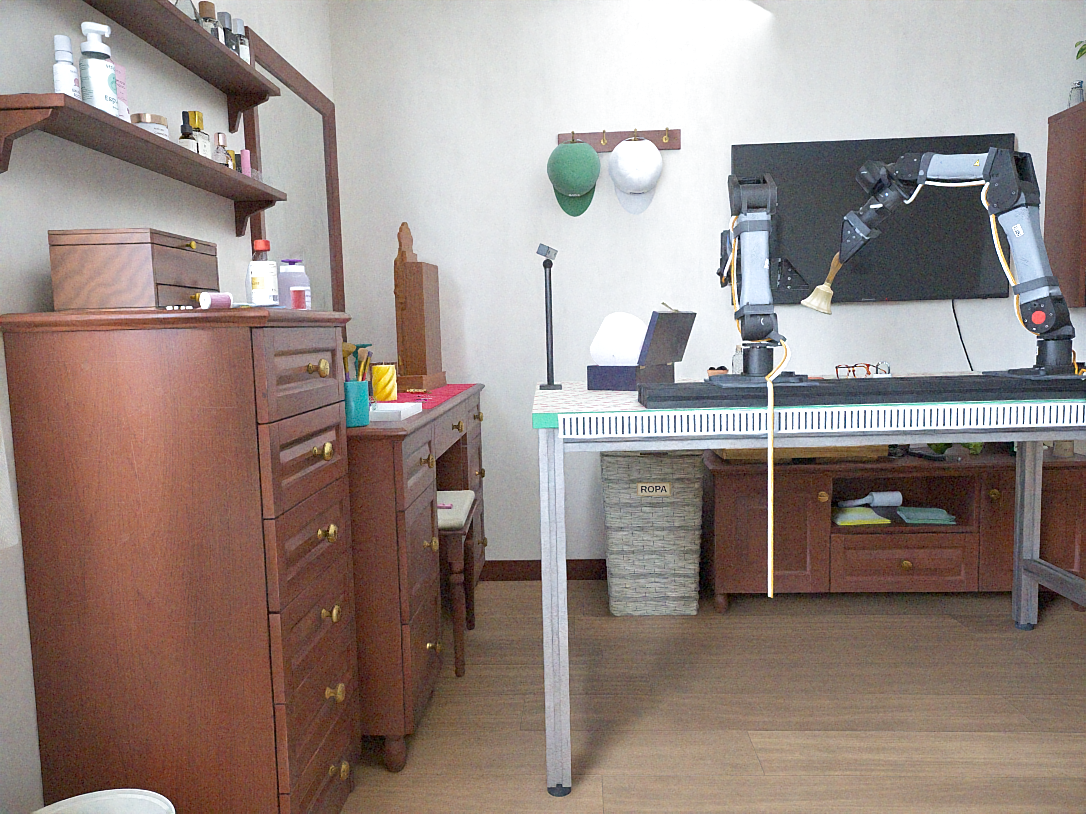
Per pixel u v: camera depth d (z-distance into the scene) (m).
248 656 1.278
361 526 1.713
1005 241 2.838
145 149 1.488
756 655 2.347
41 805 1.317
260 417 1.240
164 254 1.305
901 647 2.382
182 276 1.363
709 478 2.717
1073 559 2.594
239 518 1.256
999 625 2.536
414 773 1.770
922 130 2.871
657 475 2.622
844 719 1.962
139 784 1.307
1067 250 2.750
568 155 2.820
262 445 1.244
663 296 2.968
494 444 3.051
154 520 1.262
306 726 1.394
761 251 1.656
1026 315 1.671
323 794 1.477
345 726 1.624
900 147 2.822
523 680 2.218
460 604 2.224
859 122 2.877
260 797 1.300
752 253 1.658
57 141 1.388
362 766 1.804
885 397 1.589
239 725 1.290
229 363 1.232
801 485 2.600
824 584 2.629
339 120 2.955
